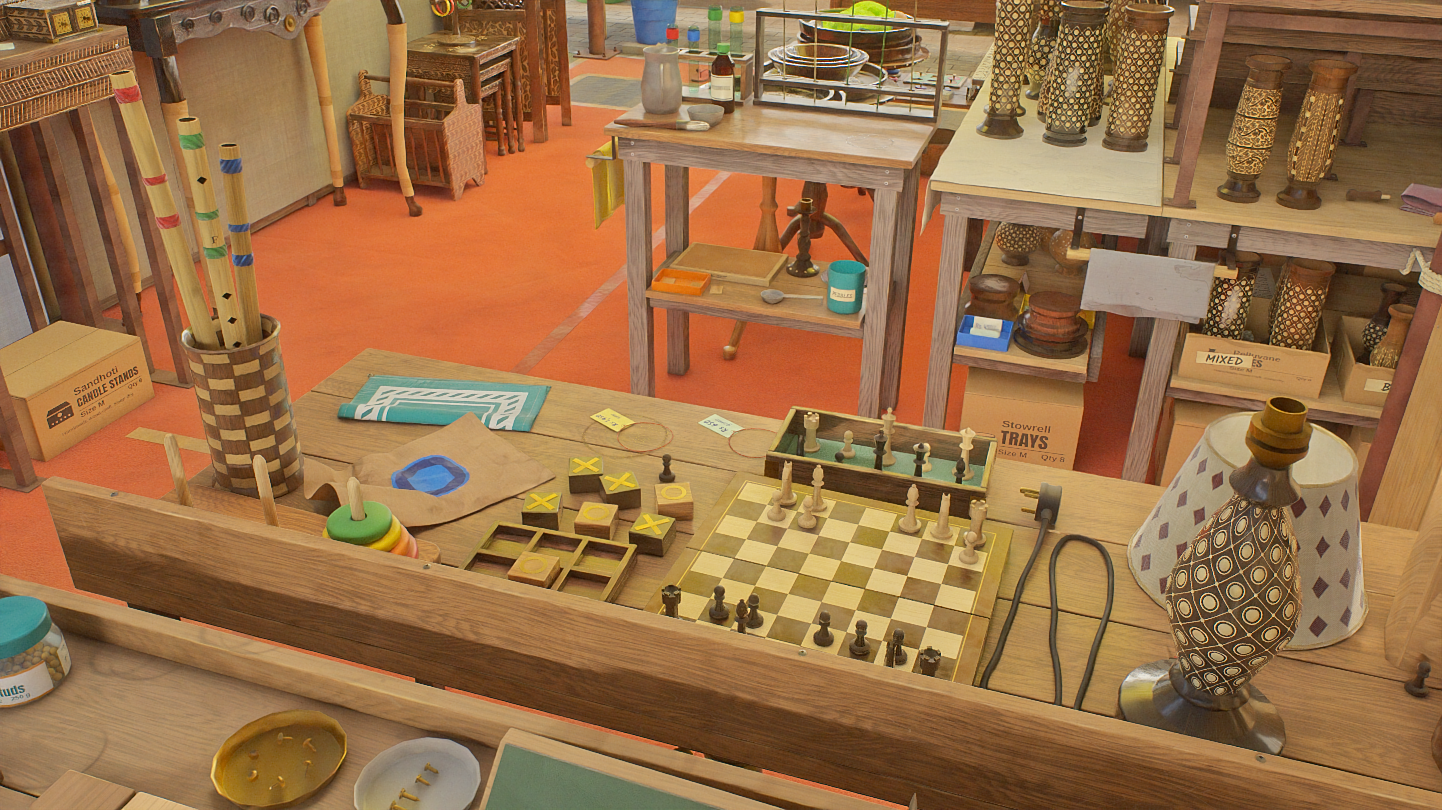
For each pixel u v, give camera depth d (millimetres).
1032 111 2838
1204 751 826
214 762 857
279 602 1075
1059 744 861
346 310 3461
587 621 959
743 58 2678
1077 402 2587
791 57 3436
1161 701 956
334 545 1027
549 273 3720
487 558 1151
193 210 3147
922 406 2992
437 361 1552
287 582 1058
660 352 3243
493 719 873
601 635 961
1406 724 990
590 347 3265
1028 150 2564
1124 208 2284
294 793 846
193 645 948
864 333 2614
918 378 3125
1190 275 2247
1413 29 2012
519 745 810
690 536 1214
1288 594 860
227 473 1248
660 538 1171
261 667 933
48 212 3075
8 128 2408
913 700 887
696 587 1102
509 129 4746
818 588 1102
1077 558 1188
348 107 4303
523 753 804
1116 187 2352
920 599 1090
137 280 3354
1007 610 1115
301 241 3935
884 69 3541
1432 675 1040
